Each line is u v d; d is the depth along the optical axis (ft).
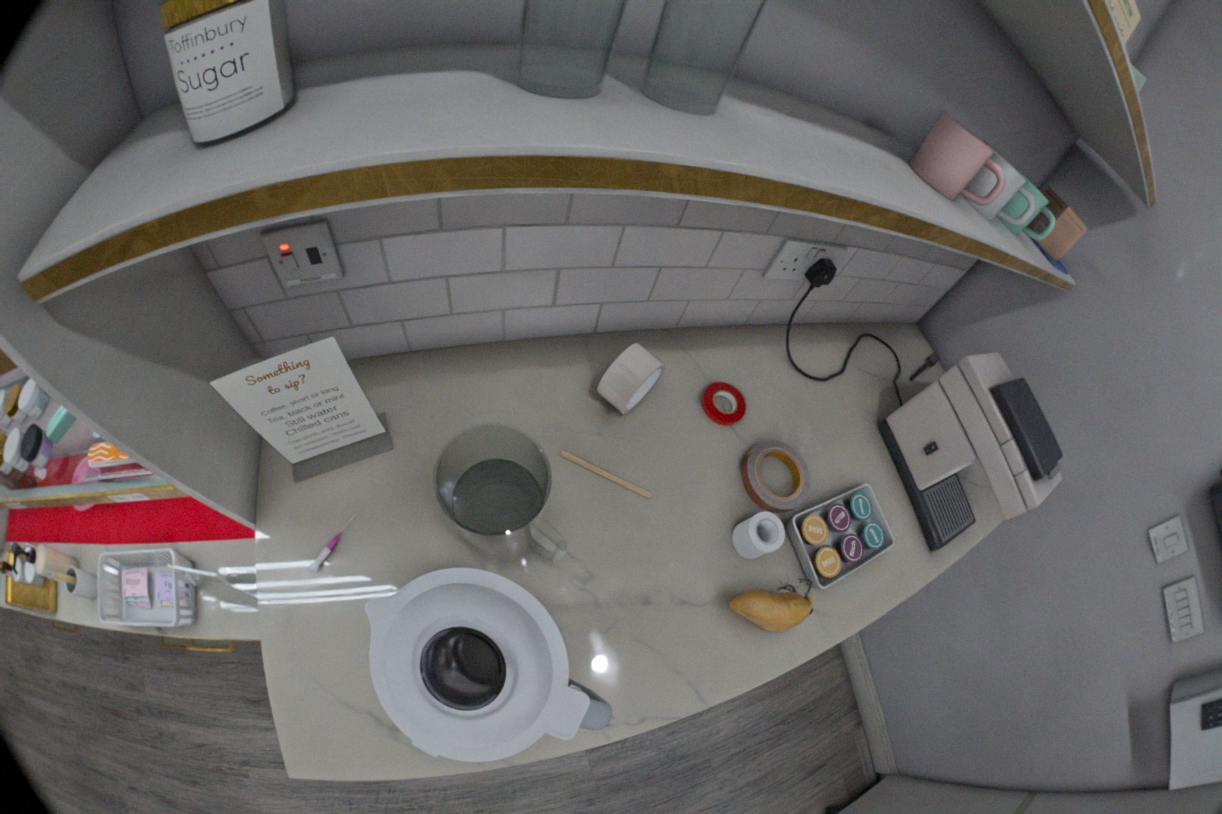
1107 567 1.630
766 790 3.364
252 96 0.419
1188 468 1.071
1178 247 0.995
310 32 0.620
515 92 0.683
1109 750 1.067
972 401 1.783
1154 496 1.324
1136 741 0.865
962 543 2.185
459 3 0.743
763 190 0.775
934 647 3.192
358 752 0.990
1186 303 1.023
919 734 3.146
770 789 3.375
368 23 0.685
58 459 1.063
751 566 1.809
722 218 1.748
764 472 2.086
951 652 2.980
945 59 1.098
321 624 1.206
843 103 1.319
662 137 0.690
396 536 1.487
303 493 1.436
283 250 1.129
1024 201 1.329
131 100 0.385
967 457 1.833
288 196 0.468
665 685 1.453
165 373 0.807
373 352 1.826
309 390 1.204
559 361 2.117
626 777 3.249
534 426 1.903
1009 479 1.581
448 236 1.428
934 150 1.097
